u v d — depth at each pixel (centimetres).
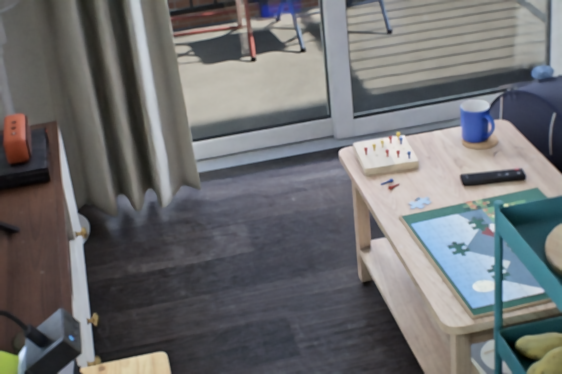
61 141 320.2
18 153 283.1
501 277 215.8
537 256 191.5
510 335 222.7
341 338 295.8
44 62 352.0
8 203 276.4
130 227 360.8
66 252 252.0
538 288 233.1
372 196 277.4
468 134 295.9
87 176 366.1
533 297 230.8
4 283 242.8
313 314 307.0
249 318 308.3
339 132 399.9
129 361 162.9
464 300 232.3
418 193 276.4
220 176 386.8
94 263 343.0
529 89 317.2
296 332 300.2
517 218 209.5
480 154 291.8
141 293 325.1
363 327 299.2
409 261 249.1
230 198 371.7
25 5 342.2
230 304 315.4
